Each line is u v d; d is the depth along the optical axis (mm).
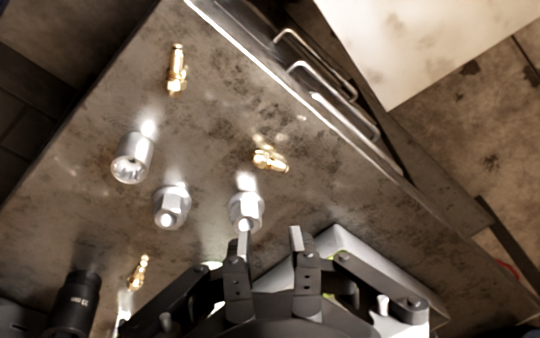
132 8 1199
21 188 466
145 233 525
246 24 677
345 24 551
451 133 1571
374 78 604
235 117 431
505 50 1375
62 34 1229
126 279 578
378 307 176
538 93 1490
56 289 579
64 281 570
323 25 1274
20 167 988
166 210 457
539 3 554
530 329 757
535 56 1397
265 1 1059
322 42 1308
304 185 497
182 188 483
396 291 180
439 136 1575
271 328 124
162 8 358
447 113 1513
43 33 1222
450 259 609
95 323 637
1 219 492
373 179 500
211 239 542
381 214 538
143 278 563
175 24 367
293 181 492
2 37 1220
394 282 187
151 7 371
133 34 371
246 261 227
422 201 543
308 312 159
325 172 487
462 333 746
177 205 465
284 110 430
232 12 659
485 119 1543
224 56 389
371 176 496
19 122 1077
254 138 449
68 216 497
